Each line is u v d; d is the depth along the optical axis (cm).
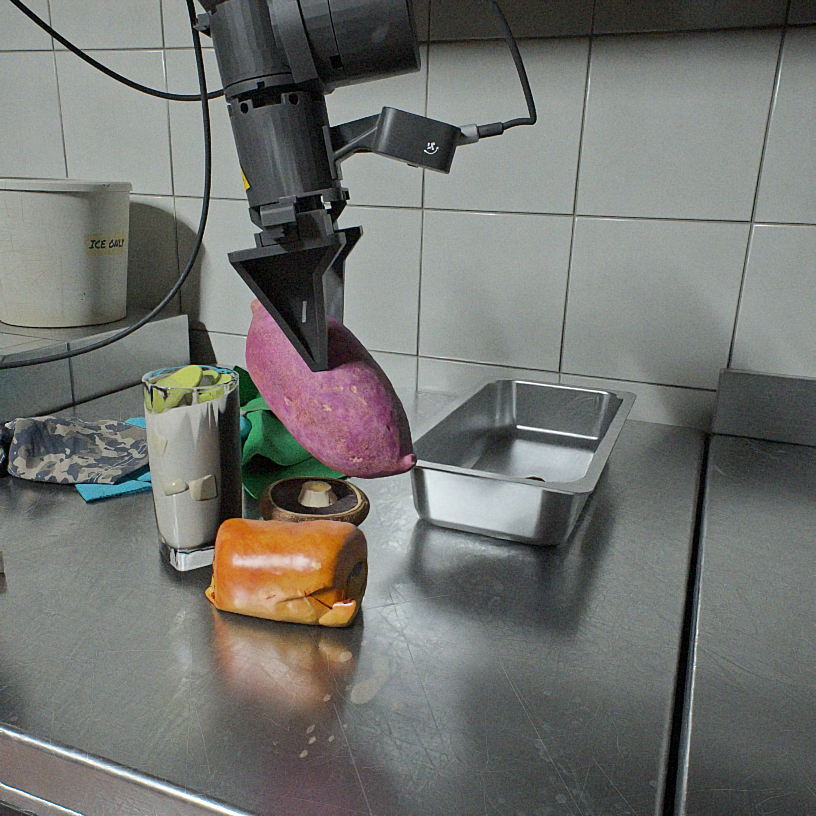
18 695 45.2
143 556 61.4
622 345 99.1
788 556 64.7
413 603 55.7
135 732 42.5
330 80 44.1
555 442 89.6
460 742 42.3
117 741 41.8
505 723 43.9
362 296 111.0
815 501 76.1
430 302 107.4
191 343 124.6
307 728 43.0
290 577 50.4
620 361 99.7
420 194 104.0
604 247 96.9
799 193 87.6
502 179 99.4
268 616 52.0
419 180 103.5
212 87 111.5
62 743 41.6
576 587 58.6
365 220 107.9
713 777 40.6
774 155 87.6
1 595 55.5
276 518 63.1
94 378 103.0
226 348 122.3
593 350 100.6
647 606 56.4
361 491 68.1
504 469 80.9
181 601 55.2
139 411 97.4
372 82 102.5
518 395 91.9
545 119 95.6
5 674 47.0
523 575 60.1
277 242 40.5
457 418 80.1
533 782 39.8
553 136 95.8
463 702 45.5
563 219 97.8
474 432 85.6
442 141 43.9
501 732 43.2
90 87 119.1
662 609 56.0
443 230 104.0
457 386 109.1
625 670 49.0
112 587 56.8
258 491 72.8
